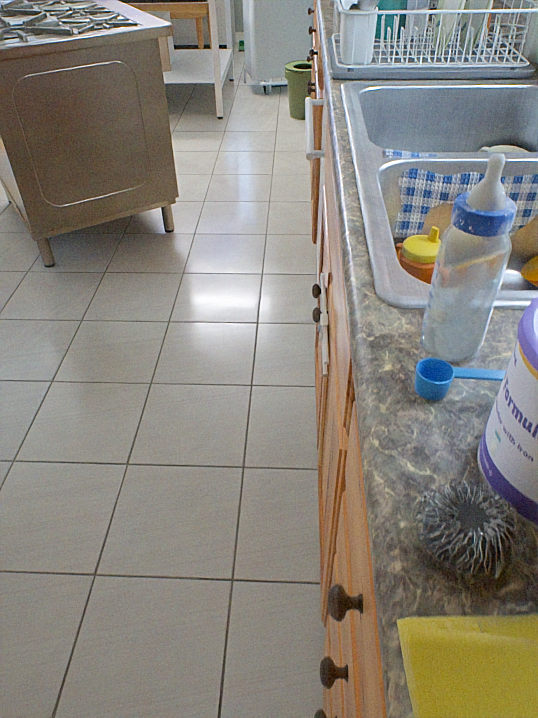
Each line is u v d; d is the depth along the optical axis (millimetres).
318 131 1964
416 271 913
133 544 1413
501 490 416
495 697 312
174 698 1149
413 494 429
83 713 1132
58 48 1906
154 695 1154
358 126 1022
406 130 1256
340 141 978
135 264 2412
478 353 550
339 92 1186
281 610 1281
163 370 1901
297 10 3844
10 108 1966
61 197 2233
